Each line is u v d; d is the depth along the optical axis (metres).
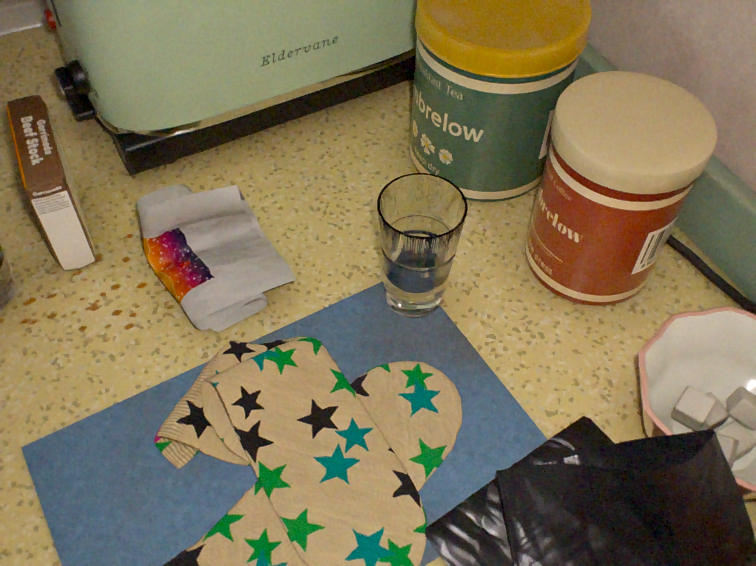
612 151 0.410
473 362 0.463
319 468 0.414
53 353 0.464
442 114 0.505
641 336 0.481
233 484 0.412
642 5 0.521
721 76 0.481
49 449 0.423
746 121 0.475
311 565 0.383
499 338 0.478
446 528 0.397
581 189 0.428
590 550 0.376
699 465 0.348
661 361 0.430
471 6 0.483
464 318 0.486
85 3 0.462
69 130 0.589
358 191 0.554
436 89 0.496
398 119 0.604
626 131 0.420
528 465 0.420
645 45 0.531
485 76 0.467
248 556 0.386
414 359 0.464
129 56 0.488
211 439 0.422
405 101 0.618
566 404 0.450
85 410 0.441
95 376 0.455
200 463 0.419
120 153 0.552
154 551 0.389
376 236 0.528
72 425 0.432
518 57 0.453
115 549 0.390
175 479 0.413
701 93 0.500
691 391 0.420
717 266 0.517
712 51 0.480
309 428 0.429
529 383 0.458
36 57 0.644
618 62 0.562
